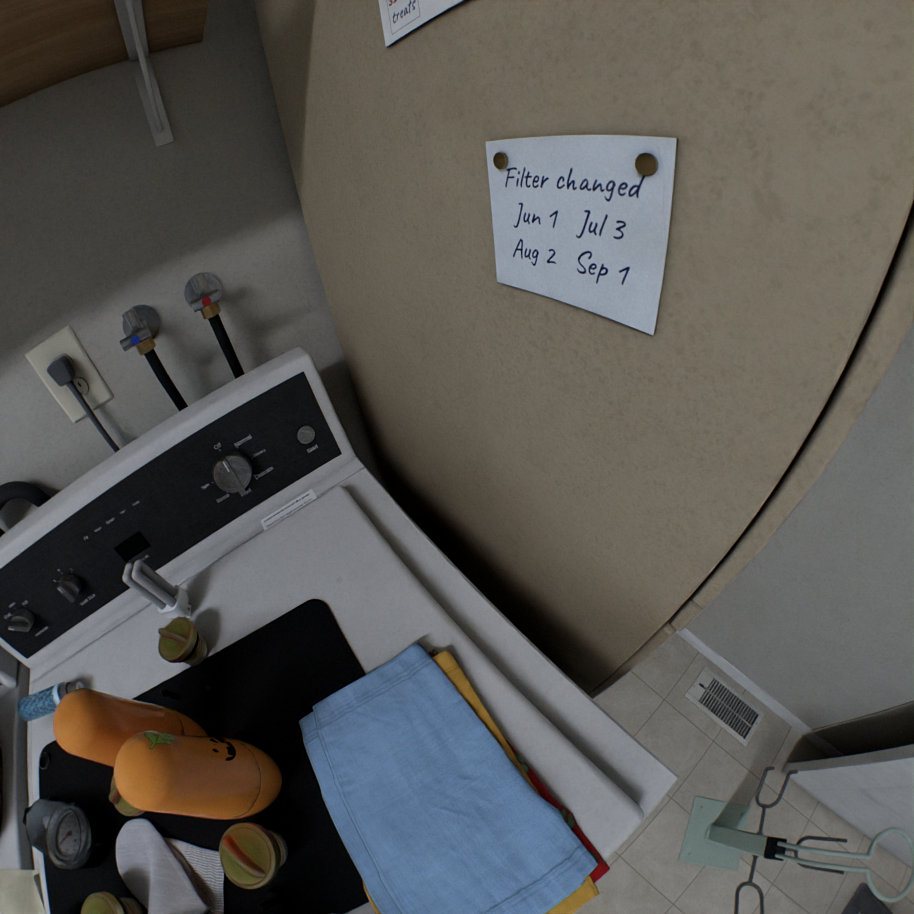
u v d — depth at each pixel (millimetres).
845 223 67
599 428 224
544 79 115
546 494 315
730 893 448
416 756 232
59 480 369
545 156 141
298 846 182
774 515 146
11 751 201
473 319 270
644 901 501
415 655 296
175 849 161
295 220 443
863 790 402
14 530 283
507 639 337
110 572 360
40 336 281
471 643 317
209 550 447
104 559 353
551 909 139
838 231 70
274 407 454
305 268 495
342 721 255
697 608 224
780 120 64
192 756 150
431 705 265
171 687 280
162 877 136
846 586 503
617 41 83
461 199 206
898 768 313
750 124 72
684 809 666
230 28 228
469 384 325
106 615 365
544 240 175
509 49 114
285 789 218
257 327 496
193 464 407
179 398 428
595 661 410
